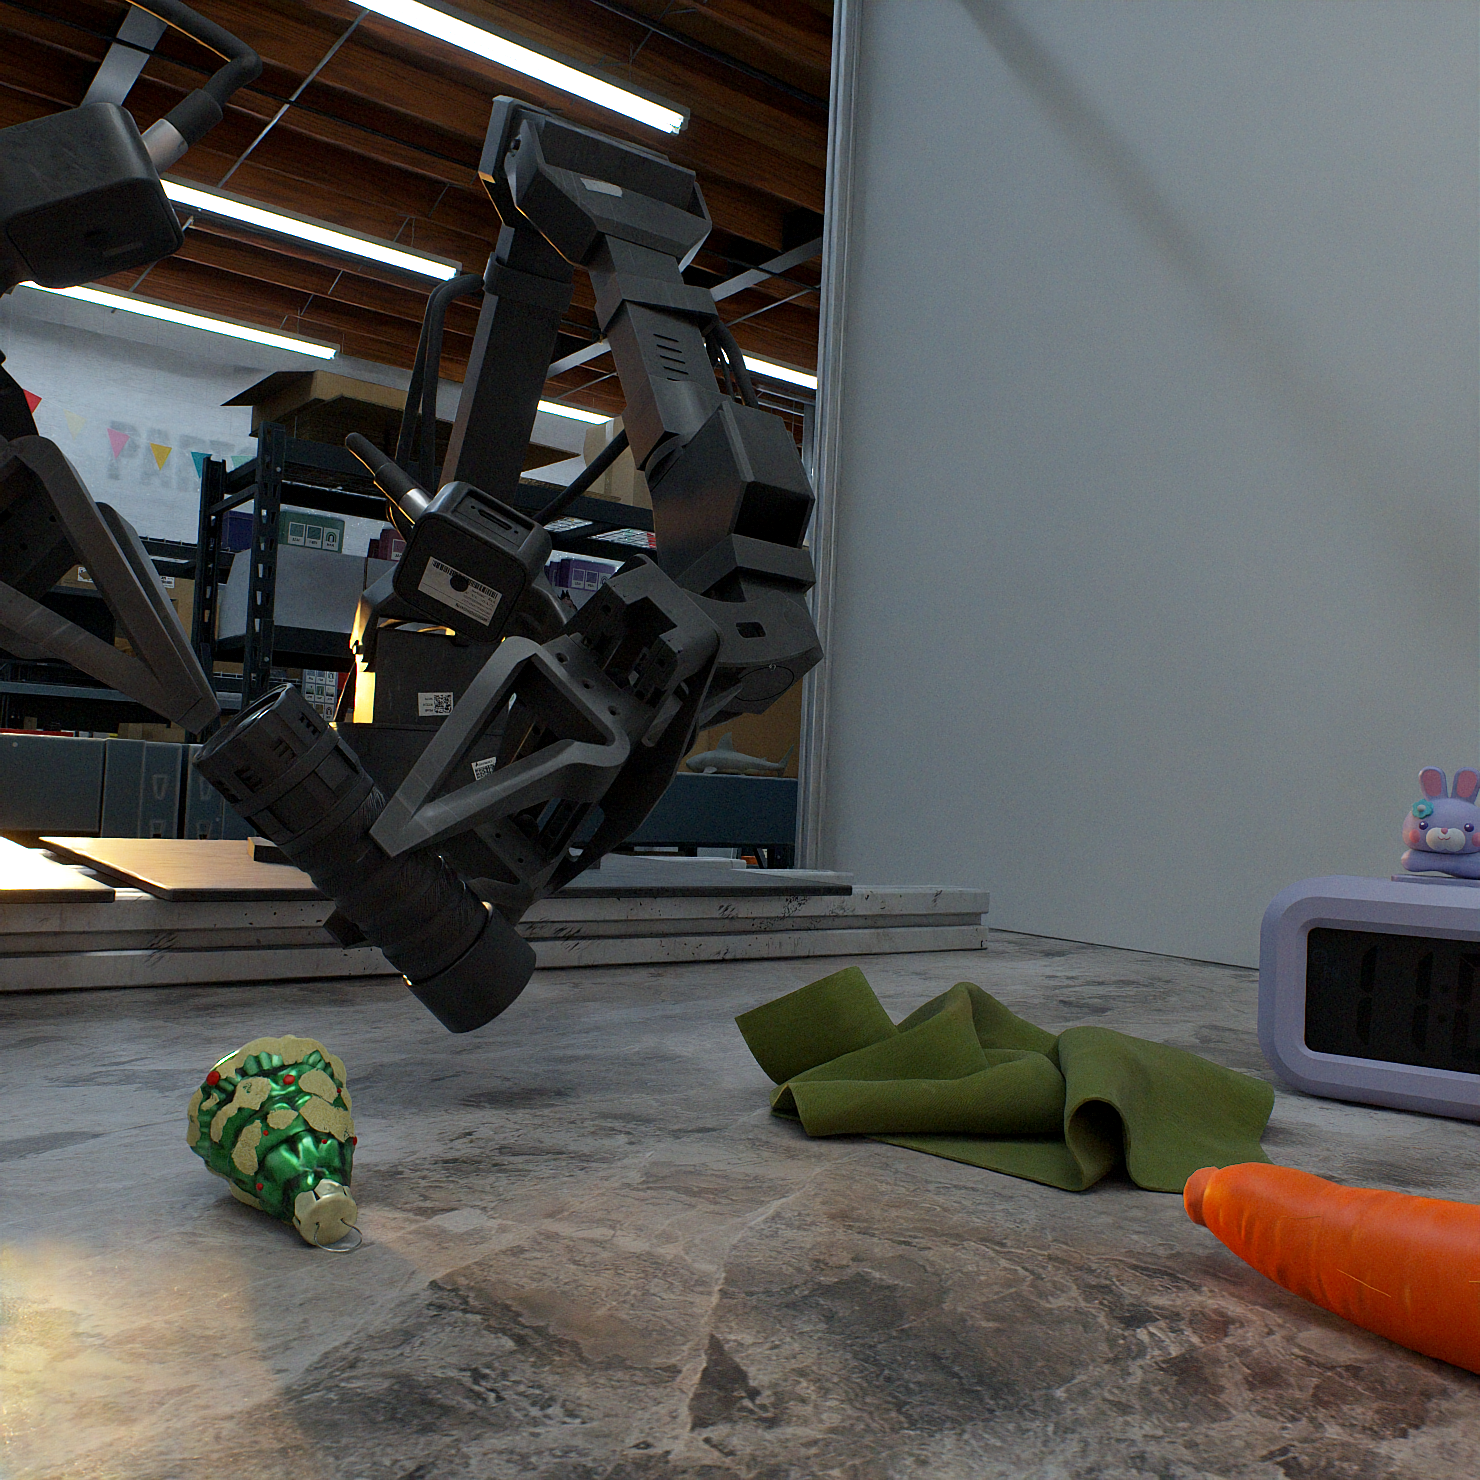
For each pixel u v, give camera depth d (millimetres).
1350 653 802
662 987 646
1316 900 460
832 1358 230
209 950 589
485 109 7336
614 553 4987
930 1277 271
